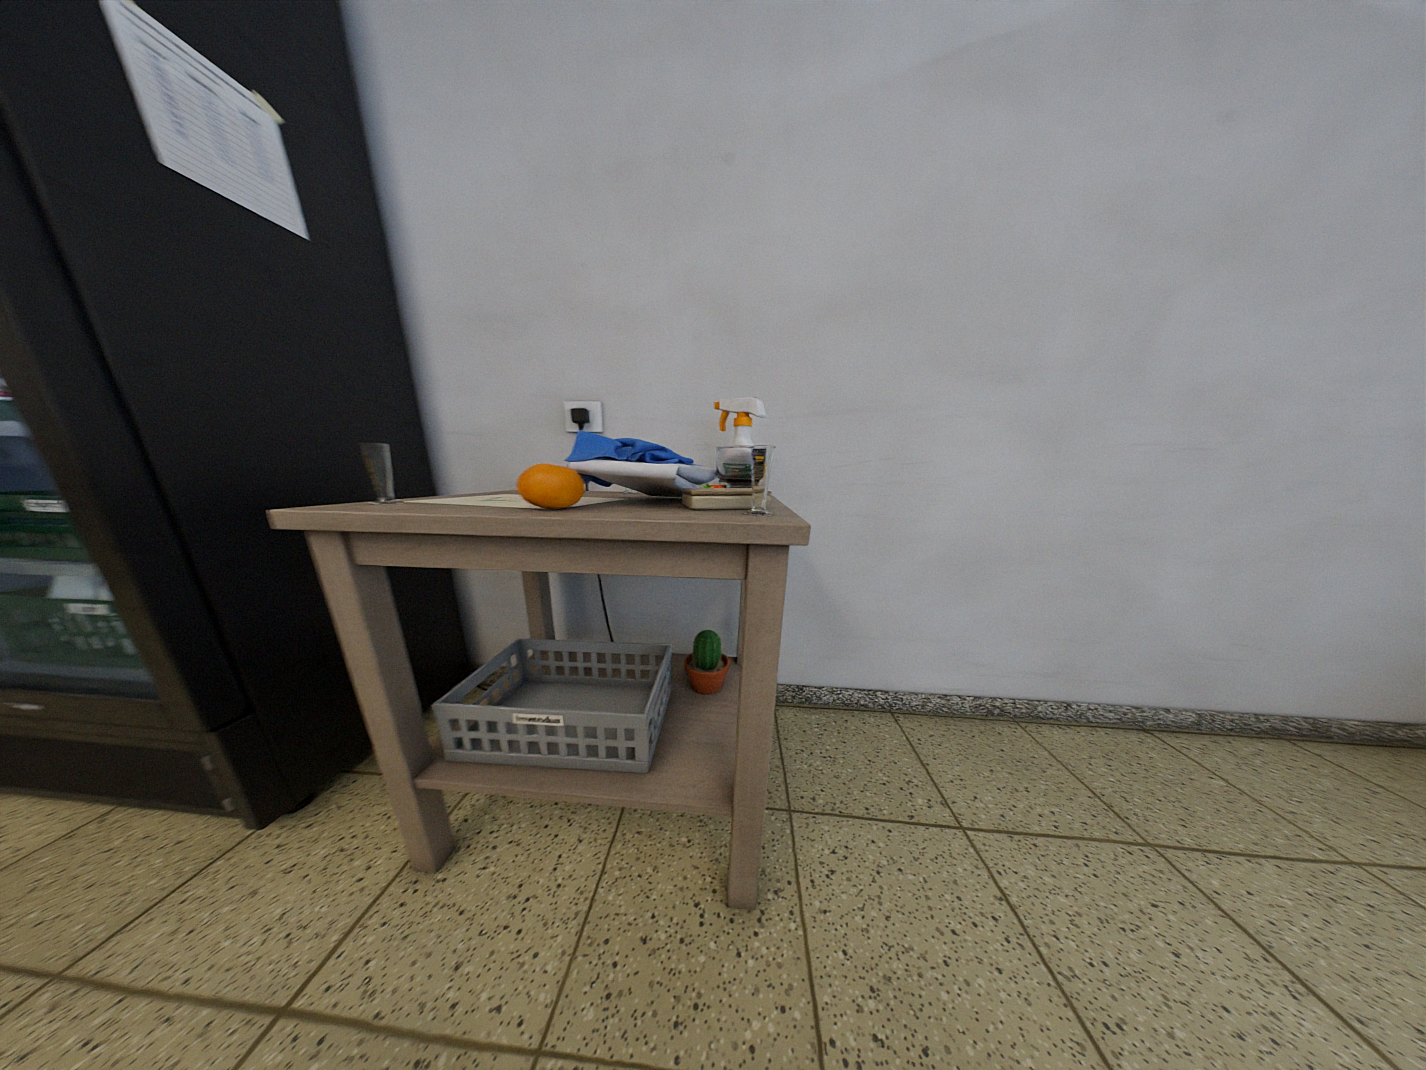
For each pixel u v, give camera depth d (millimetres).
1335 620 766
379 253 683
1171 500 727
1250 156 573
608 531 335
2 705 512
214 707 496
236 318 497
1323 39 530
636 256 686
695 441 775
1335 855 576
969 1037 384
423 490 804
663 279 693
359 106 656
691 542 354
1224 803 666
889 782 700
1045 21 550
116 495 410
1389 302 609
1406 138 552
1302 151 566
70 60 369
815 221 646
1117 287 636
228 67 478
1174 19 537
